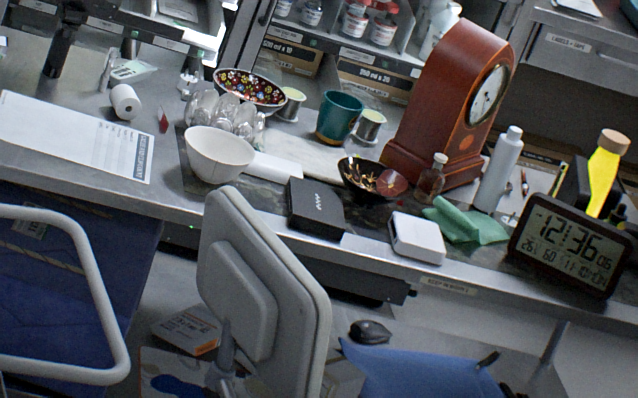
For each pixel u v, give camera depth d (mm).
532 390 3840
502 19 4538
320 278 4796
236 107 3483
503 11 4531
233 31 4508
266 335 2252
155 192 3104
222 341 2334
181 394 3354
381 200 3285
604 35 4723
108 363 3186
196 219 3090
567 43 4738
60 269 3235
